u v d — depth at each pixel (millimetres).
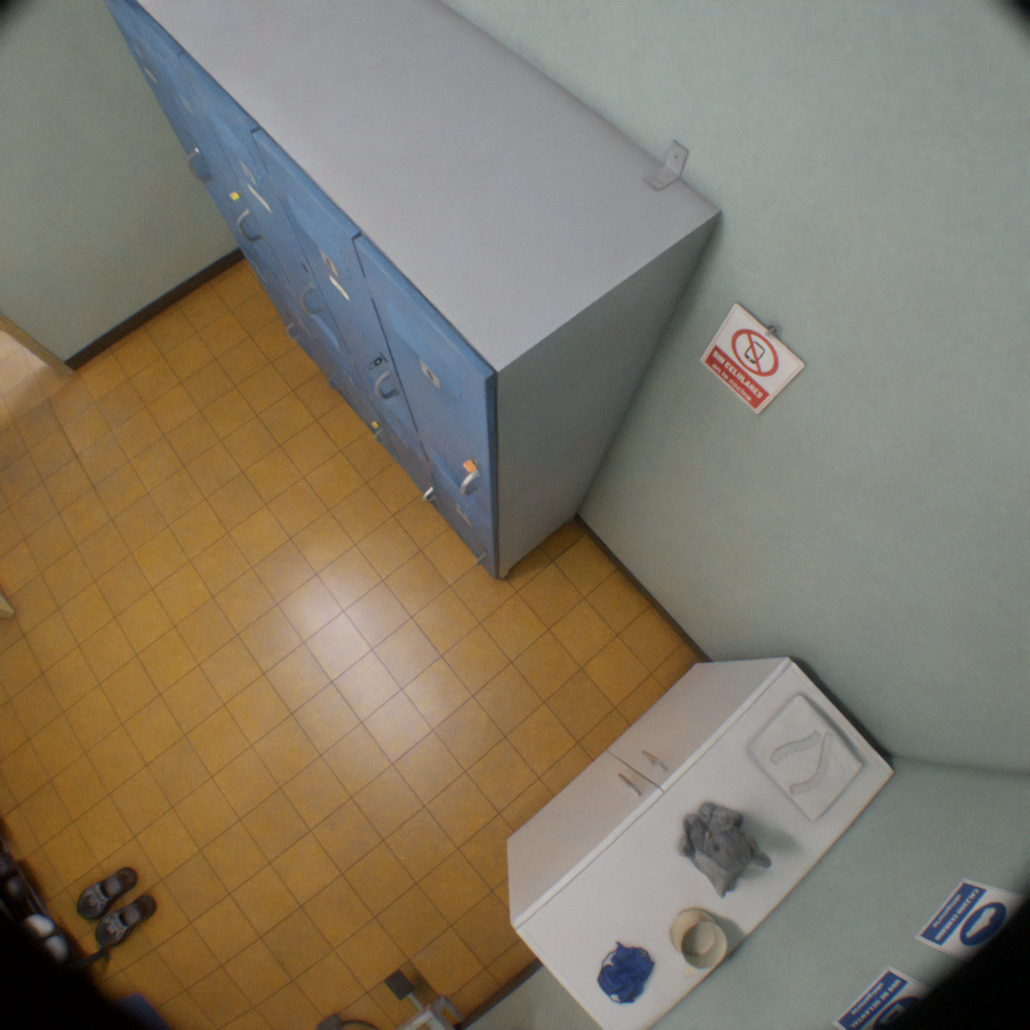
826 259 760
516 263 811
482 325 774
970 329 649
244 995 1892
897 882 1087
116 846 2065
